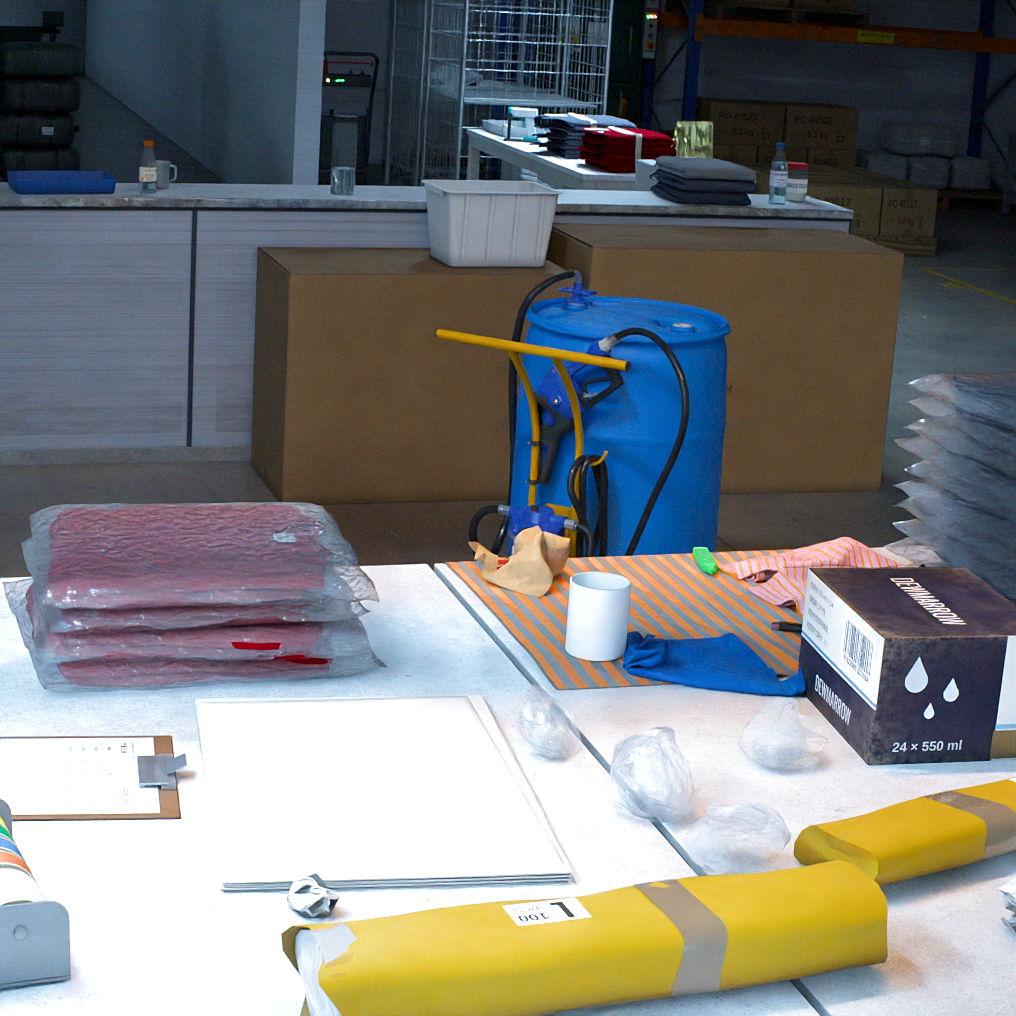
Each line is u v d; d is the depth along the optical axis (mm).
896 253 7017
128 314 6885
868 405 7143
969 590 2603
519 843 2153
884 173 15352
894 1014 1868
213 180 14411
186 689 2555
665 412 5001
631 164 8982
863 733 2462
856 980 1929
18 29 13979
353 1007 1727
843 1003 1884
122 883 2033
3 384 6822
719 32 14474
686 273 6818
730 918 1875
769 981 1887
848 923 1901
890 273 7029
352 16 14698
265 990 1847
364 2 14695
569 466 5052
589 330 4966
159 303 6906
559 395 4959
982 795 2236
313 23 11950
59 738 2368
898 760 2453
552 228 7101
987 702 2455
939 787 2393
